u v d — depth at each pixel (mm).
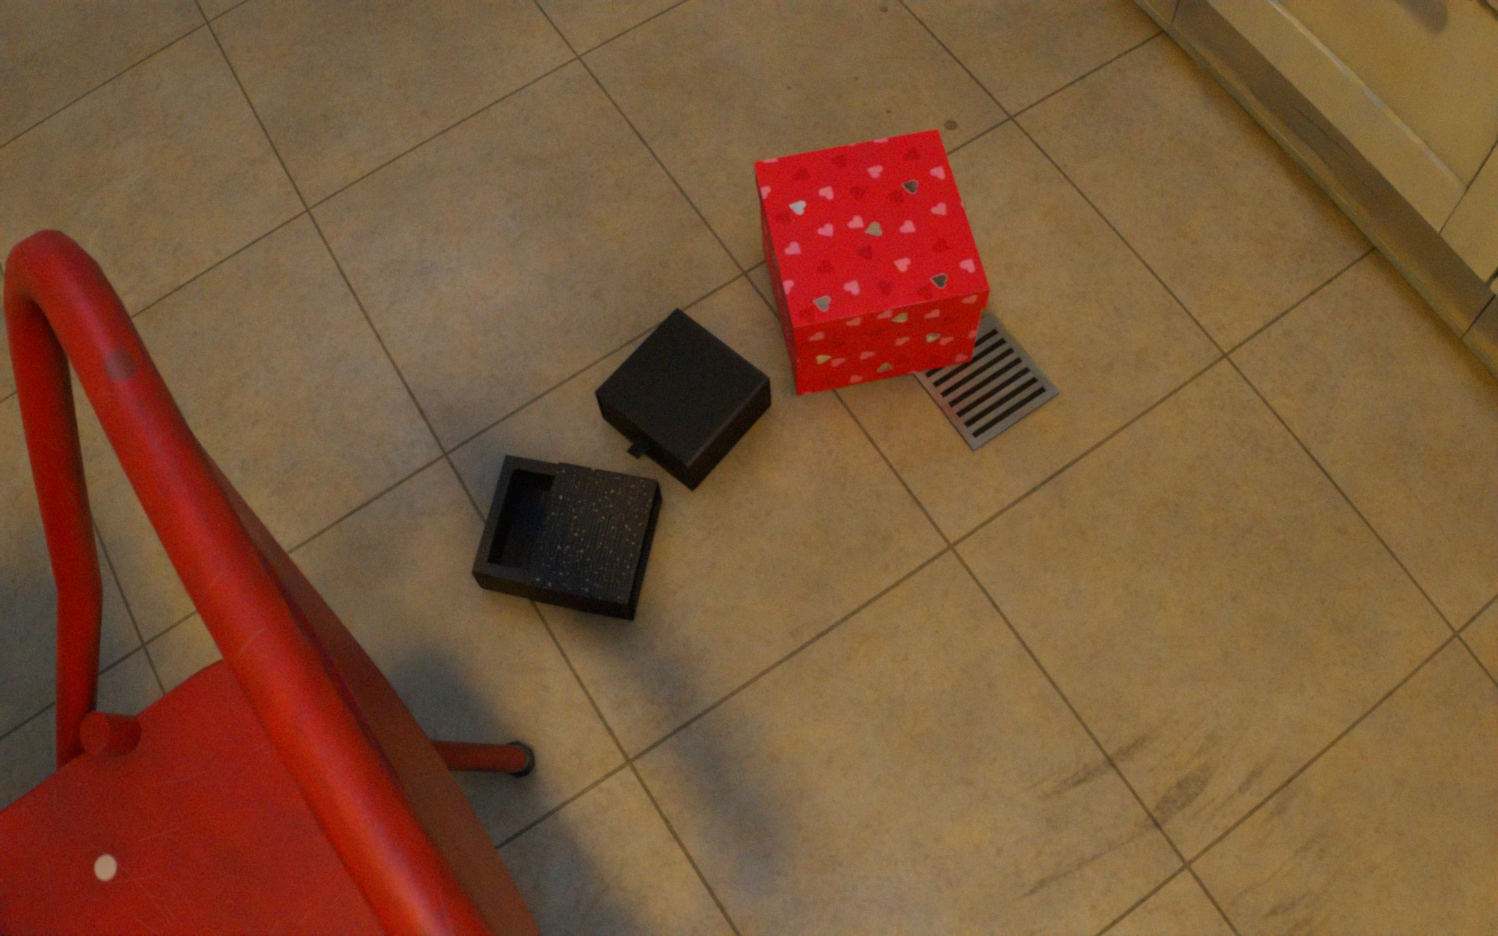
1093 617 1123
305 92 1398
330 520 1185
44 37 1463
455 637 1135
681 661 1120
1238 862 1031
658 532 1169
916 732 1088
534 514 1176
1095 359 1225
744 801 1069
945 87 1364
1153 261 1268
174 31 1450
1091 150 1325
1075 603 1129
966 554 1151
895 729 1090
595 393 1172
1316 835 1036
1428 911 1003
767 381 1170
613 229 1303
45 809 624
